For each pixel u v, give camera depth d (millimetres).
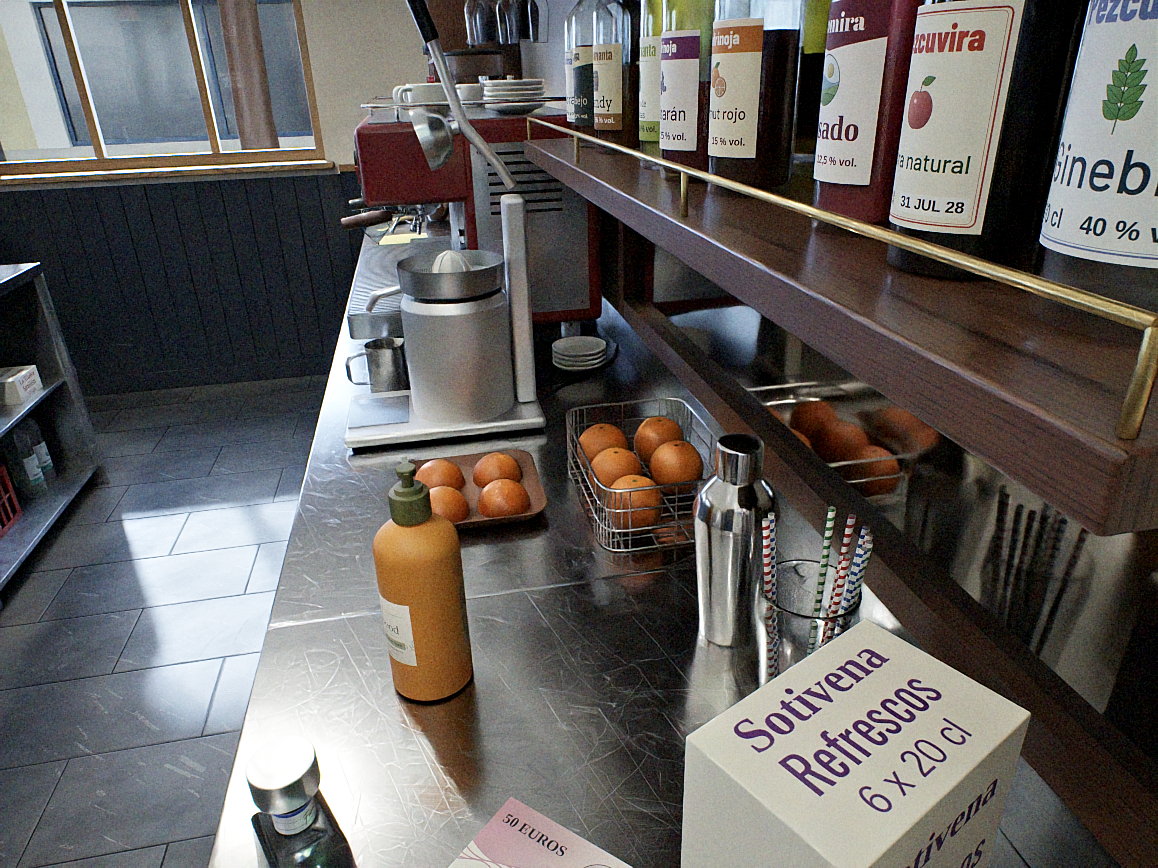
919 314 357
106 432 3662
